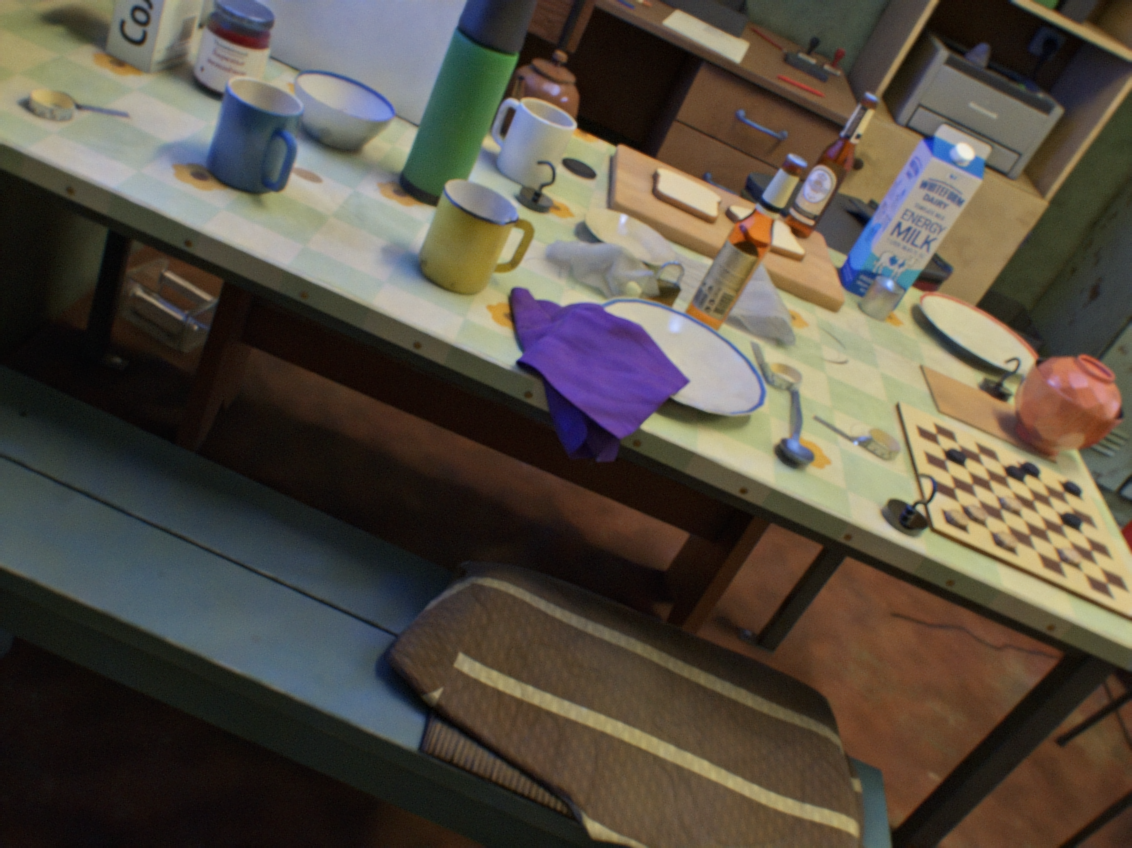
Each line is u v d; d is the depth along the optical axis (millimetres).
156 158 1105
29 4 1274
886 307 1586
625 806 1084
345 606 1167
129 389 1985
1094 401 1370
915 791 1986
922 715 2175
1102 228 3327
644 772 1116
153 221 1035
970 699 2286
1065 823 2088
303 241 1092
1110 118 3217
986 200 2941
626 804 1086
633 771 1112
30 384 1241
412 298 1090
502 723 1099
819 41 3033
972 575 1111
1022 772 2160
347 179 1247
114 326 2112
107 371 2000
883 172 2941
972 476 1278
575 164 1586
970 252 3019
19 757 1356
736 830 1109
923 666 2312
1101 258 3258
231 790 1437
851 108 2795
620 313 1217
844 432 1251
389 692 1099
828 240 2052
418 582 1242
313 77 1326
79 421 1226
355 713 1062
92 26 1296
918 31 2769
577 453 1085
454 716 1087
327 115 1253
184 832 1366
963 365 1595
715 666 1239
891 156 2917
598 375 1085
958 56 2832
